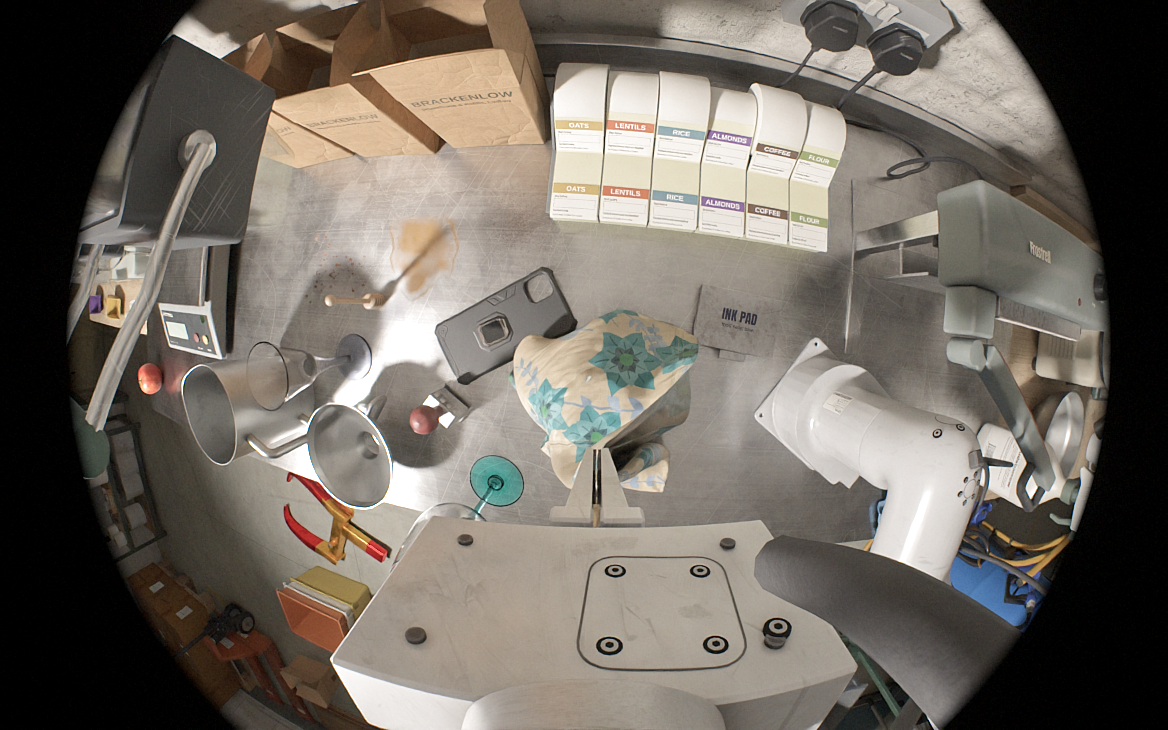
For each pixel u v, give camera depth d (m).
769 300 0.442
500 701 0.060
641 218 0.419
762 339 0.447
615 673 0.076
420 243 0.478
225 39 0.268
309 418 0.479
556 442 0.368
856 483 0.468
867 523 0.472
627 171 0.415
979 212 0.208
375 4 0.303
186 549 1.723
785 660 0.073
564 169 0.420
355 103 0.299
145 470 1.697
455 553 0.126
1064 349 0.364
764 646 0.080
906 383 0.450
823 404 0.379
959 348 0.248
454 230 0.474
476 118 0.375
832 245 0.443
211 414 0.394
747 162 0.397
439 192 0.471
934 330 0.440
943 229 0.258
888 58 0.227
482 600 0.103
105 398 0.062
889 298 0.442
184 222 0.102
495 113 0.365
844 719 1.470
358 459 0.484
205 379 0.387
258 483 1.548
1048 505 1.249
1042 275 0.200
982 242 0.209
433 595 0.102
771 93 0.341
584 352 0.371
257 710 1.601
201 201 0.108
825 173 0.382
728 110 0.359
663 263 0.462
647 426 0.467
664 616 0.097
